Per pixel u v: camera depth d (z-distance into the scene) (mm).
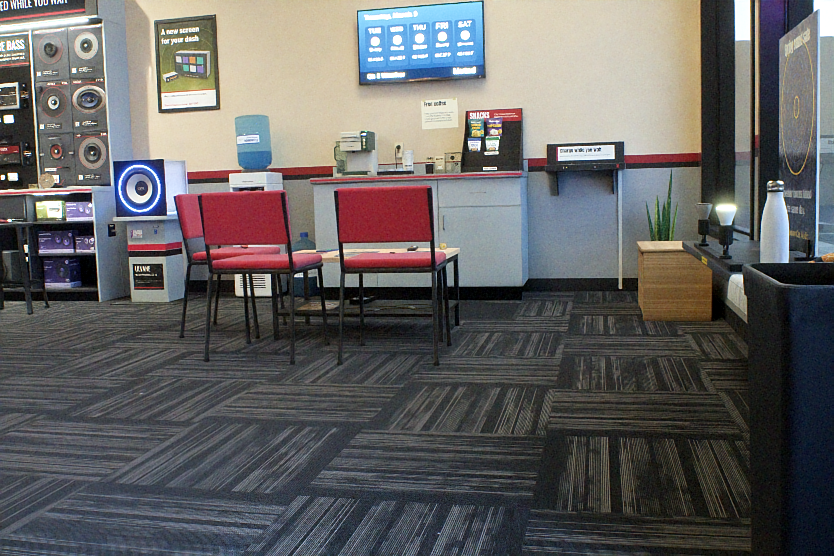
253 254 4467
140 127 6711
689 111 5751
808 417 1333
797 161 2777
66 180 6585
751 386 1637
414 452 2462
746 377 3251
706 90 5435
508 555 1746
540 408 2906
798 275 1654
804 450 1342
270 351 4114
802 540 1365
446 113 6136
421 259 3724
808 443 1339
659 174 5846
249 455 2476
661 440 2494
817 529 1356
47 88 6529
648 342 4042
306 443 2582
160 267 6115
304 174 6440
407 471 2297
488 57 6021
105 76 6369
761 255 2112
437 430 2681
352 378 3467
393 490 2153
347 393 3211
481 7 5915
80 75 6451
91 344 4451
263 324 4975
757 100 3607
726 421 2664
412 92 6176
